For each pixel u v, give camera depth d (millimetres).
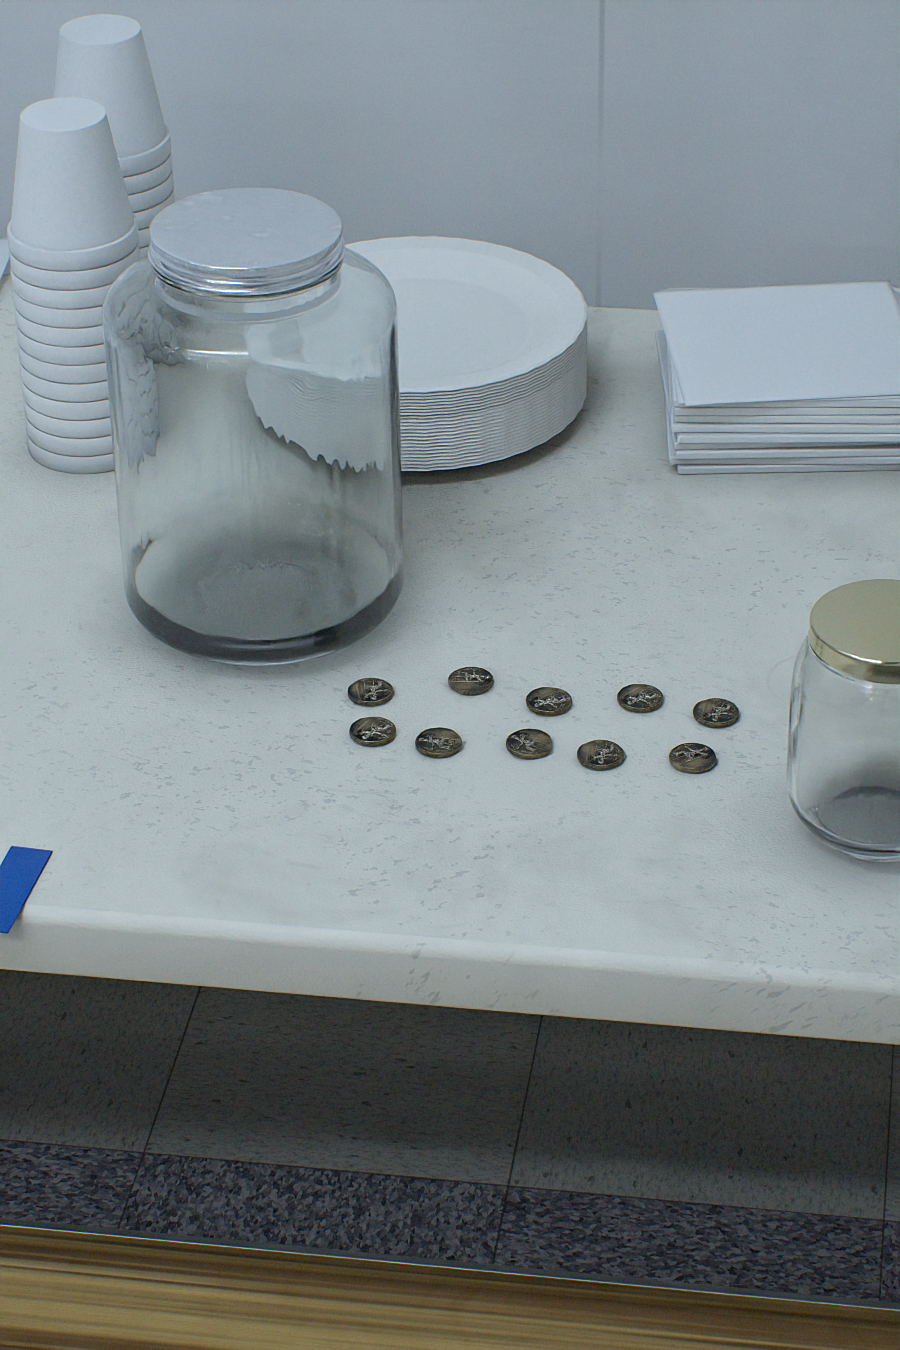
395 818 1804
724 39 2360
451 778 1836
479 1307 1905
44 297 2067
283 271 1809
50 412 2115
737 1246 2576
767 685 1912
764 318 2189
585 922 1723
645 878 1755
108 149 2042
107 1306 1909
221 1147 2683
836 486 2108
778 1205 2615
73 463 2131
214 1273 1932
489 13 2376
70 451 2126
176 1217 2613
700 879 1753
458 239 2258
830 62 2357
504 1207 2617
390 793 1825
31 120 2031
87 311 2071
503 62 2395
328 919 1728
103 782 1838
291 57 2418
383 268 2242
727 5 2345
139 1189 2641
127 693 1914
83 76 2145
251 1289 1920
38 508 2098
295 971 1731
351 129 2443
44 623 1981
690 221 2443
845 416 2101
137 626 1976
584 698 1903
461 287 2228
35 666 1940
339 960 1722
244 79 2434
